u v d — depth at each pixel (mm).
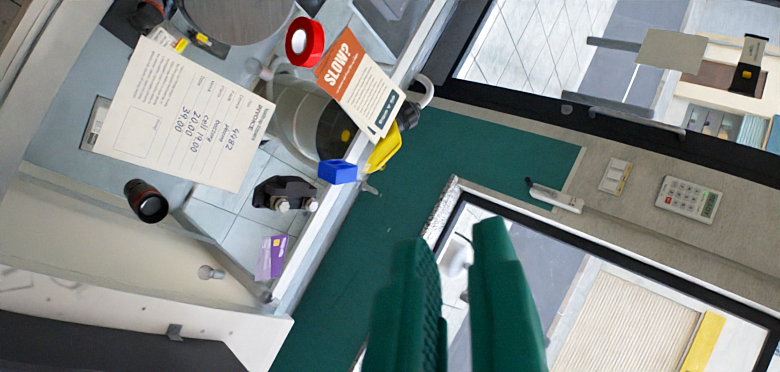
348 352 1850
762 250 1184
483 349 99
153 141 492
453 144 1960
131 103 457
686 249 1289
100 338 483
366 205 2104
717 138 1389
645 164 1481
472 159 1877
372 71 720
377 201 2076
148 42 448
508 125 1845
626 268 1484
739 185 1285
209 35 451
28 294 431
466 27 2214
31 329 413
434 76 2206
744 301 1201
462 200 1936
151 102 474
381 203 2058
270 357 786
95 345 463
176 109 500
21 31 689
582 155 1619
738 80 1410
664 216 1386
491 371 93
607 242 1461
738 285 1191
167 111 493
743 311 1226
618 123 1607
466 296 3804
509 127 1837
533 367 89
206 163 556
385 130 799
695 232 1315
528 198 1674
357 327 1873
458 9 2295
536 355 91
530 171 1711
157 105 481
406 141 2118
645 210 1427
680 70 1558
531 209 1653
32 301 437
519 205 1685
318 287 2074
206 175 562
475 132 1921
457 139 1959
